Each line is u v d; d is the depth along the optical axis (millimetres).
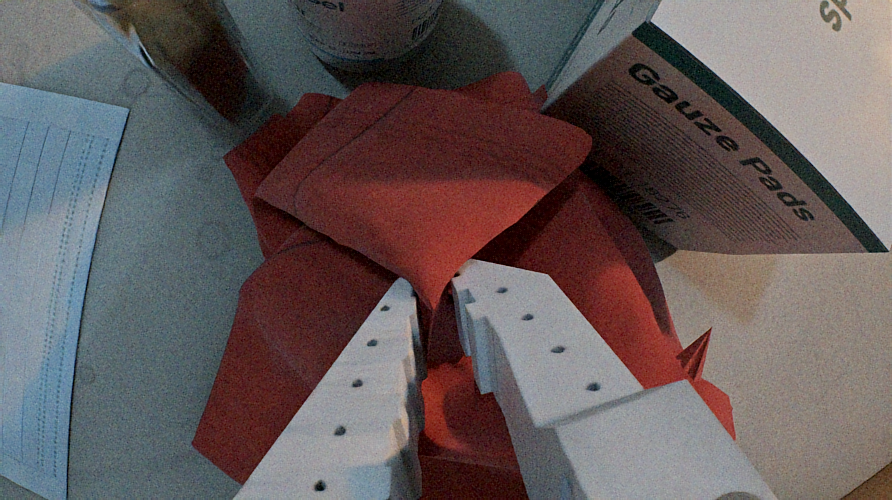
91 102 193
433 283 102
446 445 110
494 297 99
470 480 130
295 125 185
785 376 222
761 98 100
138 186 197
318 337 127
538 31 214
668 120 129
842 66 103
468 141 139
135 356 195
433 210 115
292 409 167
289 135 183
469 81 210
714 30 99
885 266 231
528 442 77
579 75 138
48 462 186
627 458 52
